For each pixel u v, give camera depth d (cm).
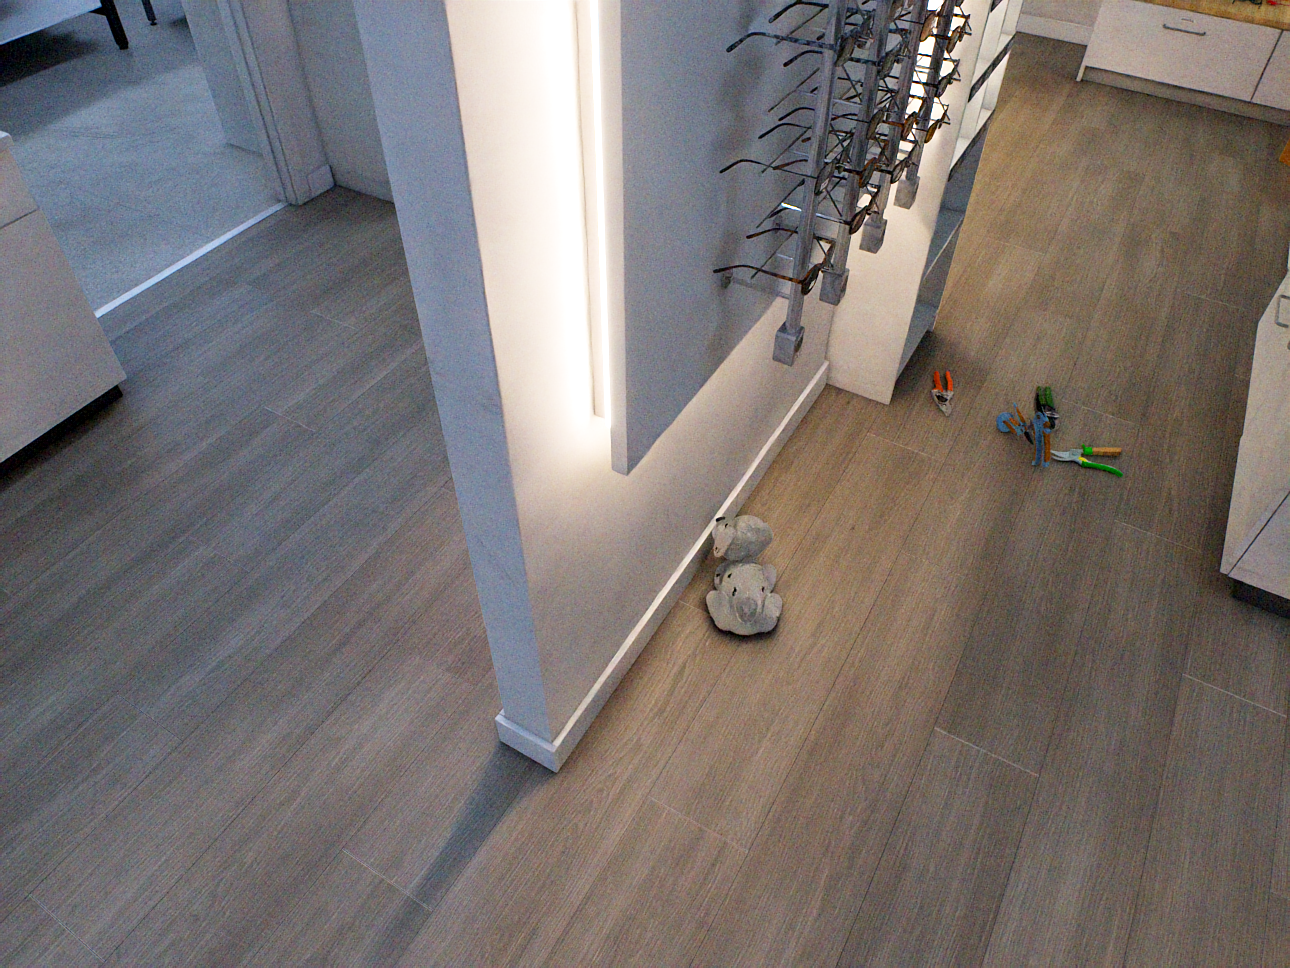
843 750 190.4
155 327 297.2
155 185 367.5
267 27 311.6
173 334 294.3
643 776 186.4
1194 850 174.3
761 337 203.6
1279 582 205.1
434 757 189.3
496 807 181.6
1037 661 205.7
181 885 169.9
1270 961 159.3
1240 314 302.9
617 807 181.7
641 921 166.0
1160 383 276.4
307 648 208.3
